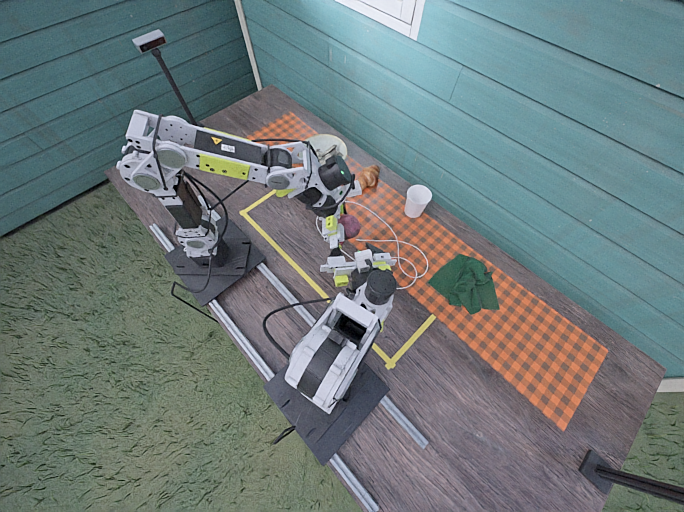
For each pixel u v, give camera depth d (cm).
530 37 66.9
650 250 76.5
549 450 65.4
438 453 65.0
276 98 124.5
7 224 175.1
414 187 90.5
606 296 94.8
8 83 138.6
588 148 72.1
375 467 63.7
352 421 65.6
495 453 65.1
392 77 101.6
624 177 70.5
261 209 96.6
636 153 66.3
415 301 81.8
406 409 69.1
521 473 63.4
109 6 146.1
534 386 71.6
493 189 100.4
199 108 212.1
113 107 174.5
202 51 189.0
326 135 104.0
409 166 124.3
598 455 64.1
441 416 68.5
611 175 72.2
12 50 133.0
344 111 132.8
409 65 93.7
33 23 132.2
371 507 59.2
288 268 86.4
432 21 80.0
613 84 61.4
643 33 54.0
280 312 80.1
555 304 81.7
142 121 45.2
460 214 120.2
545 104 72.9
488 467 63.9
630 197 72.2
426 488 62.1
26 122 151.9
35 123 154.6
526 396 70.5
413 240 91.1
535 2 62.2
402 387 71.4
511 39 69.5
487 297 82.0
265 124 116.6
